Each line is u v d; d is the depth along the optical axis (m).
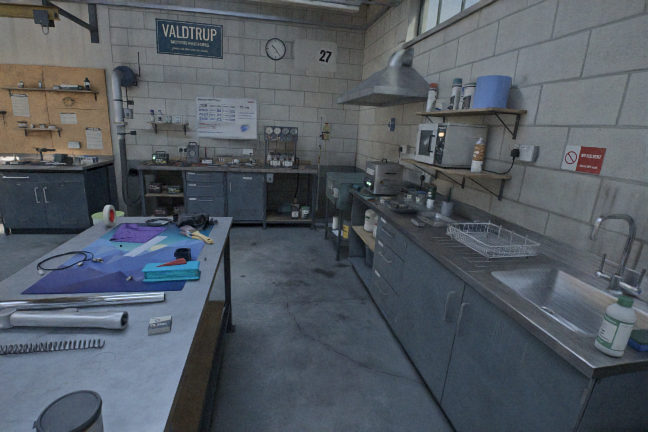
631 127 1.258
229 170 4.243
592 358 0.859
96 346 0.864
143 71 4.317
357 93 3.064
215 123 4.652
